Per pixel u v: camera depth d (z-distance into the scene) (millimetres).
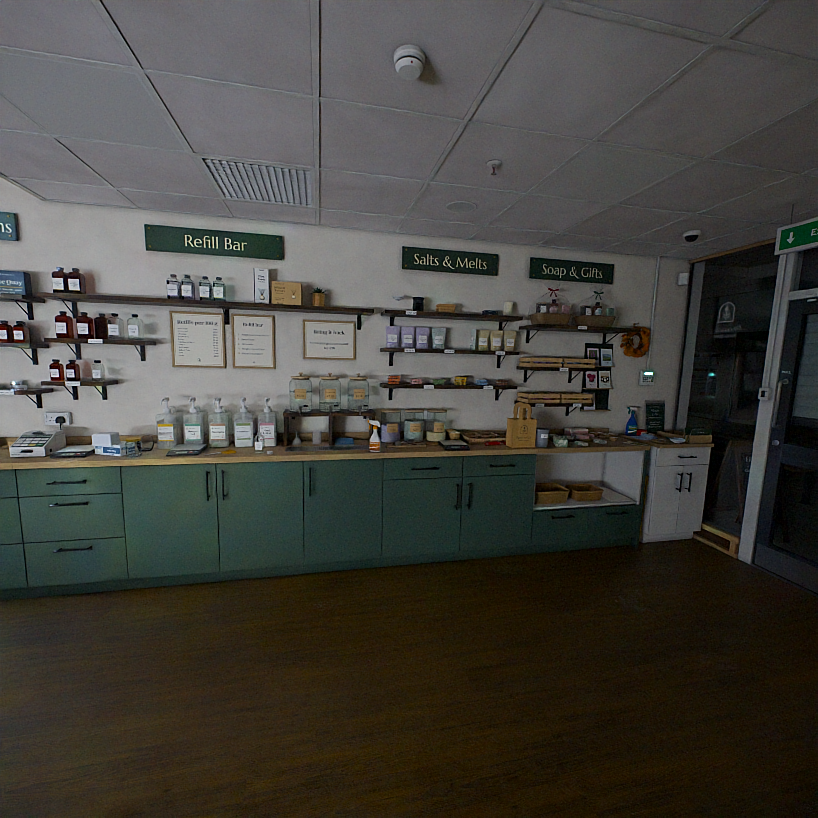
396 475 2932
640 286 3715
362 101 1570
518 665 2111
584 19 1172
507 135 1782
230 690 1910
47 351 2792
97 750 1608
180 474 2616
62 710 1783
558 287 3543
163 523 2634
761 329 10794
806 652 2260
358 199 2542
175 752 1607
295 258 3053
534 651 2216
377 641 2265
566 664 2126
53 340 2622
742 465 3655
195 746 1634
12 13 1199
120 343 2706
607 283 3600
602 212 2651
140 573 2645
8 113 1707
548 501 3346
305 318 3126
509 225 2959
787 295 2980
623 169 2062
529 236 3207
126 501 2569
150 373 2947
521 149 1897
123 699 1847
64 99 1599
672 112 1593
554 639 2316
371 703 1857
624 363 3789
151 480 2584
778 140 1771
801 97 1486
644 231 3022
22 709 1783
